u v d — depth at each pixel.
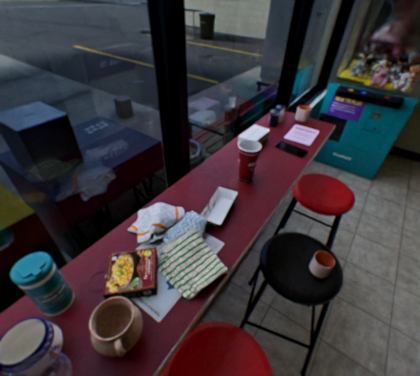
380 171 2.732
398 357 1.374
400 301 1.613
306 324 1.485
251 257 1.834
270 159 1.192
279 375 1.291
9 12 11.346
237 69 5.663
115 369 0.540
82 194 0.899
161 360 0.555
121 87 4.518
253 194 0.994
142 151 1.067
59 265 0.941
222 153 1.219
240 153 0.968
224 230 0.847
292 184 1.053
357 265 1.807
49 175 0.895
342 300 1.604
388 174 2.693
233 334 0.835
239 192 1.000
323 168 2.742
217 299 1.585
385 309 1.570
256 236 0.848
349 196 1.397
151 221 0.809
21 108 0.883
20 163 0.943
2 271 0.773
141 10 14.530
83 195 0.905
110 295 0.631
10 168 0.949
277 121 1.434
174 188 1.007
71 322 0.610
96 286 0.681
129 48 6.945
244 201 0.961
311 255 1.086
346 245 1.943
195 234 0.781
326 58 2.729
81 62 5.693
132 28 9.559
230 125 1.898
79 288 0.676
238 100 4.205
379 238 2.007
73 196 0.872
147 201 1.230
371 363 1.347
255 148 1.007
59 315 0.622
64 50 6.495
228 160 1.174
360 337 1.441
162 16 0.749
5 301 0.822
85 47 6.848
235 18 8.888
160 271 0.717
